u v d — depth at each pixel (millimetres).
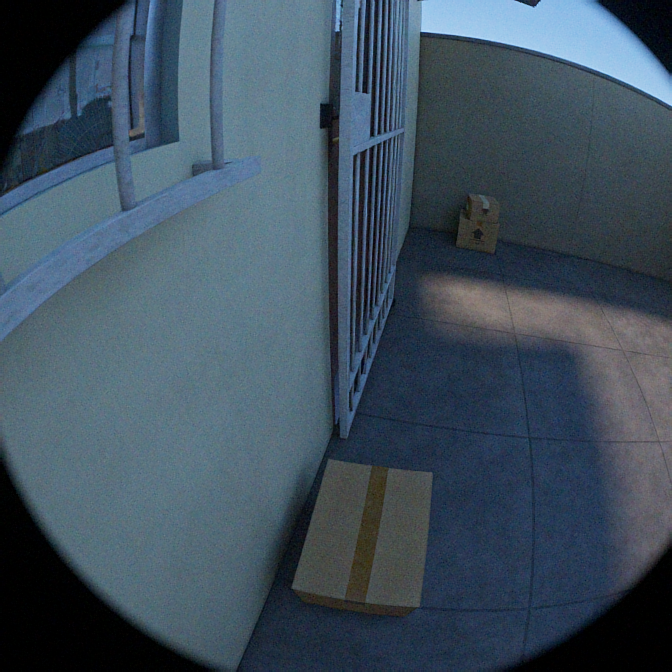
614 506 933
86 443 237
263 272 591
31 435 168
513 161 2705
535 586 740
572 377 1589
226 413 522
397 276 2430
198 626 383
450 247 2913
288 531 909
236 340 533
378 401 1481
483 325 1970
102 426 262
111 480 266
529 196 2829
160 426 359
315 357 972
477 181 2895
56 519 175
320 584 635
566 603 649
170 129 309
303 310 822
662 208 2395
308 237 776
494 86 2383
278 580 804
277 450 766
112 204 248
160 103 292
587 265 2834
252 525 646
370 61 798
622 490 985
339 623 692
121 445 288
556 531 907
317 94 649
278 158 559
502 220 3021
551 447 1236
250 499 633
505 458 1214
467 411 1431
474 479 1144
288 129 567
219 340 483
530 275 2554
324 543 736
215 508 492
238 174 316
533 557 839
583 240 2876
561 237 2933
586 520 916
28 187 164
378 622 697
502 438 1299
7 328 105
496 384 1567
